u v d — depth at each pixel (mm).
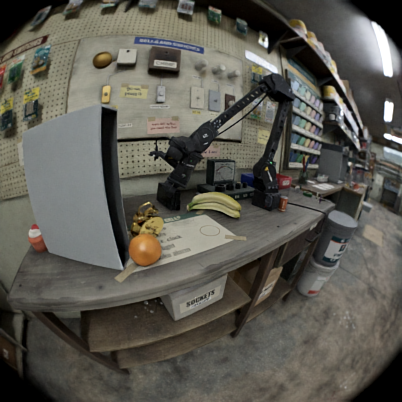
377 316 473
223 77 684
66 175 221
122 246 348
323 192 946
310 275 1013
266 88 474
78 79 392
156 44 471
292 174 1289
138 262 295
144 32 424
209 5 411
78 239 270
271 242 414
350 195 1168
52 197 235
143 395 346
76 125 191
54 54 263
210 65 627
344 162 1442
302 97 987
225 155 882
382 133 2618
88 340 338
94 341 345
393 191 2832
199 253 373
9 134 296
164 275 300
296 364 488
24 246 481
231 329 732
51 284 207
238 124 831
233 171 813
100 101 486
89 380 319
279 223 518
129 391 349
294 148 1109
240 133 857
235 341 770
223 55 628
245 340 768
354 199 1127
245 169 1009
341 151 1185
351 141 1735
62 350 435
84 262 295
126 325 458
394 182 2909
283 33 545
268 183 591
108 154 272
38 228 282
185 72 595
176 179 538
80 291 219
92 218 251
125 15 320
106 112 237
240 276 826
